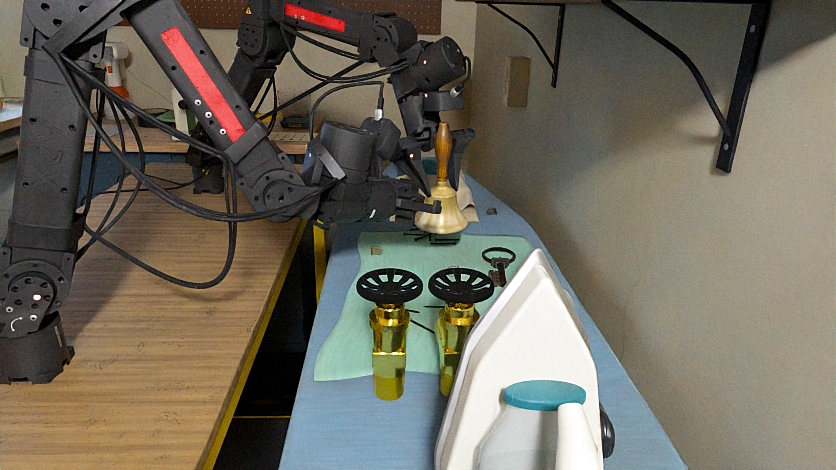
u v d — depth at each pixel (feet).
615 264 2.786
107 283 2.562
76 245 1.943
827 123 1.443
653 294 2.385
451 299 1.755
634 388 2.059
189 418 1.747
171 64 1.742
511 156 5.164
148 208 3.500
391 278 1.885
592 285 3.098
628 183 2.641
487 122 6.433
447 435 1.266
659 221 2.337
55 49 1.543
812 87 1.495
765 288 1.677
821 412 1.456
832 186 1.426
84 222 1.923
